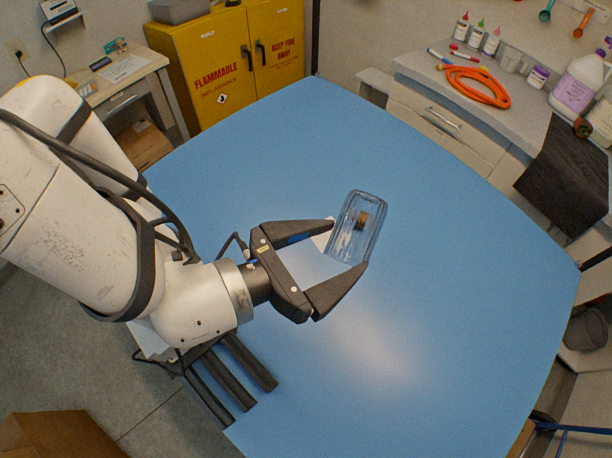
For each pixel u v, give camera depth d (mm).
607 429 489
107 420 973
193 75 1226
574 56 674
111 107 913
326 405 476
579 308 1123
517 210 706
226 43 1219
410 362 513
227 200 709
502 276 602
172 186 736
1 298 1232
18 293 1263
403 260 628
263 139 822
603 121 626
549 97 775
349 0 1290
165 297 242
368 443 433
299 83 989
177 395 1079
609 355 799
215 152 798
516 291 580
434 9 1006
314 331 551
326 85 982
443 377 493
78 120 193
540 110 746
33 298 1257
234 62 1348
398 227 672
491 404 451
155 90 1525
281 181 739
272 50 1465
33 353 1087
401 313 567
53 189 121
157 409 1035
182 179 748
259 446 431
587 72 583
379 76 1465
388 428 447
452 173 767
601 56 533
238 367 511
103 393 1040
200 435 992
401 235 661
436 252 638
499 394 460
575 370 954
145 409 1028
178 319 235
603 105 603
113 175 141
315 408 473
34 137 104
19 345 1097
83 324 1211
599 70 555
